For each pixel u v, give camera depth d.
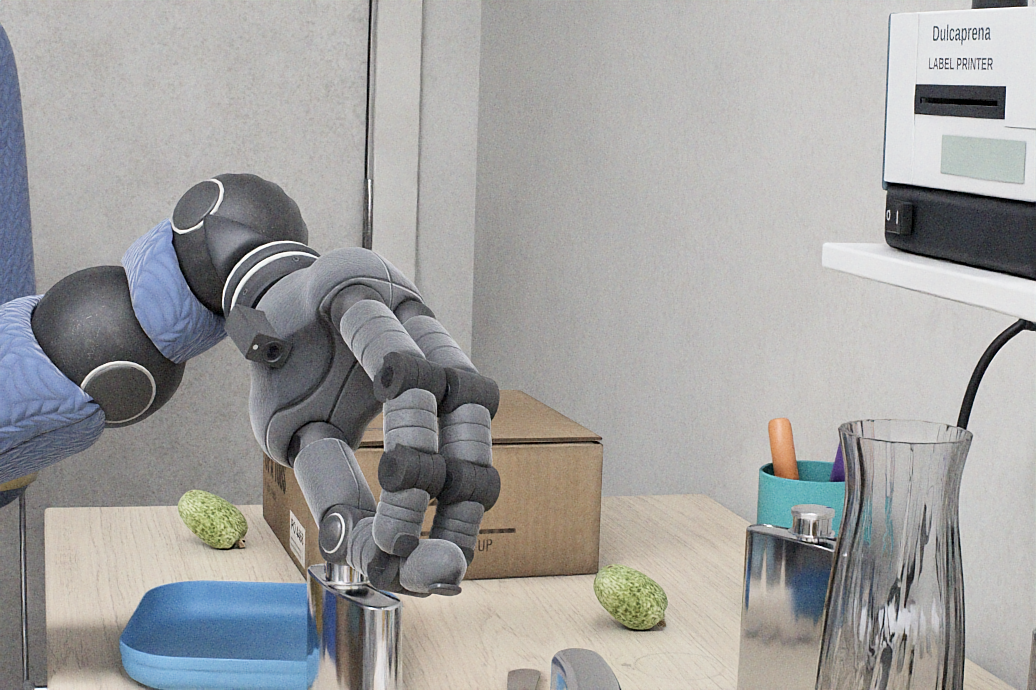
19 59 2.513
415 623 1.268
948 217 0.759
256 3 2.586
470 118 2.685
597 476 1.403
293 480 1.405
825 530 1.080
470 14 2.664
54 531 1.481
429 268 2.699
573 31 2.207
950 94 0.754
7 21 2.501
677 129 1.849
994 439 1.228
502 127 2.545
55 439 0.984
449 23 2.658
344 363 0.878
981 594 1.244
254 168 2.617
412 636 1.237
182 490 2.652
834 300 1.484
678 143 1.847
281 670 1.090
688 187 1.819
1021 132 0.699
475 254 2.703
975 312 1.255
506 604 1.323
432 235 2.694
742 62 1.676
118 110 2.558
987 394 1.238
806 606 1.080
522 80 2.440
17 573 2.606
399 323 0.839
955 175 0.752
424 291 2.702
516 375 2.474
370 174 2.659
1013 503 1.203
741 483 1.683
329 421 0.885
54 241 2.559
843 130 1.464
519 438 1.385
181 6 2.560
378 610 0.918
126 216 2.580
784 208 1.584
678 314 1.849
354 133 2.647
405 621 1.271
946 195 0.763
